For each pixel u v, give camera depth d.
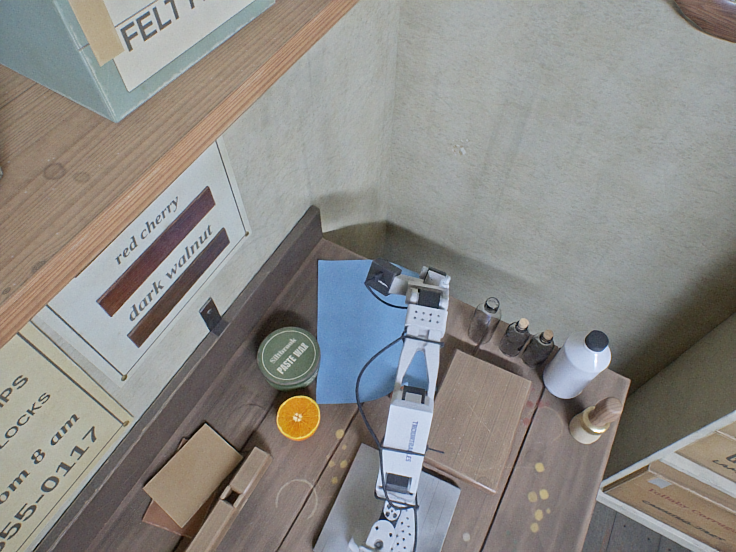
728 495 1.277
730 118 0.840
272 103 0.738
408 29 1.010
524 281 1.419
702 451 1.147
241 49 0.357
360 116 1.035
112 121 0.316
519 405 0.844
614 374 0.913
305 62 0.770
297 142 0.851
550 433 0.856
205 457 0.822
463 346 0.940
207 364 0.849
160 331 0.721
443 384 0.862
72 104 0.325
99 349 0.623
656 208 1.036
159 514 0.780
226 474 0.809
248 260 0.871
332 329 0.954
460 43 0.977
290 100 0.777
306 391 0.891
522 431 0.857
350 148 1.058
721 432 1.062
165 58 0.324
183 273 0.706
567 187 1.107
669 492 1.343
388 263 0.764
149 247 0.621
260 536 0.769
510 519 0.785
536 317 1.518
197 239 0.707
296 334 0.903
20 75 0.340
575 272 1.292
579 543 0.768
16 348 0.512
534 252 1.312
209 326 0.837
